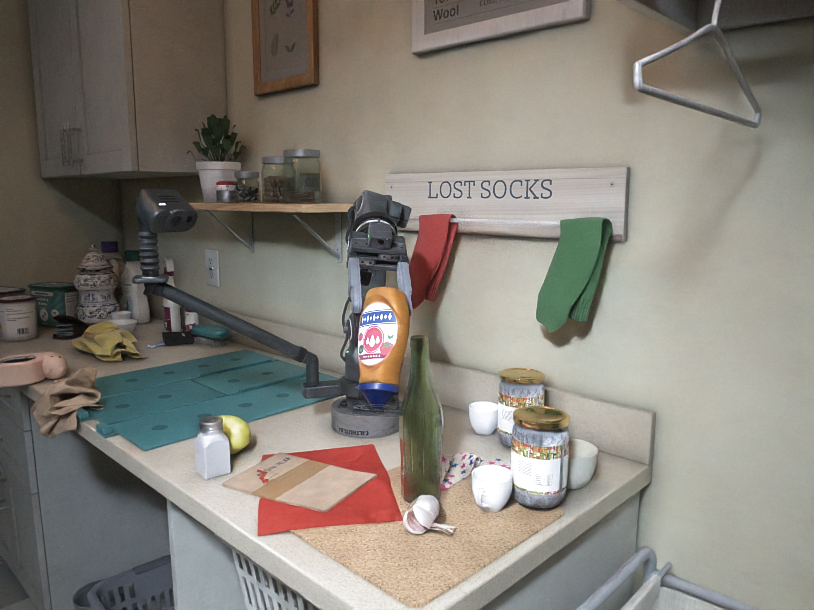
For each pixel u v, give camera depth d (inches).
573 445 41.98
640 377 44.41
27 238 93.93
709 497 41.97
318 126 65.69
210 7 74.23
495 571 31.52
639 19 41.46
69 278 98.85
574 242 43.21
